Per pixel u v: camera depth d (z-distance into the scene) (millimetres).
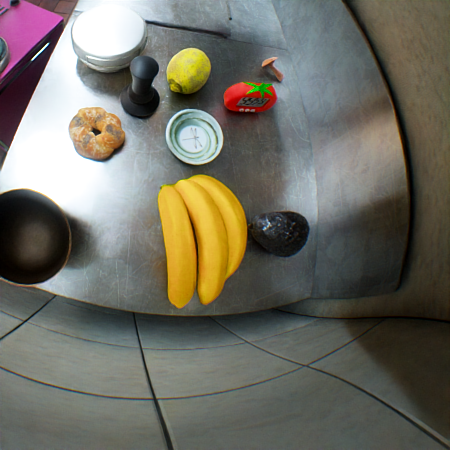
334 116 324
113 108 426
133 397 51
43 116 411
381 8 254
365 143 235
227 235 239
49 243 263
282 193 320
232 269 214
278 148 372
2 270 201
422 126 141
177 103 433
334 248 209
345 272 154
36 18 955
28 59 863
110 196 330
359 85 275
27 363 84
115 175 351
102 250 279
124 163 363
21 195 268
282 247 222
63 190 333
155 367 113
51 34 932
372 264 112
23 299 257
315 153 351
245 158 364
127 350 156
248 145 379
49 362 99
